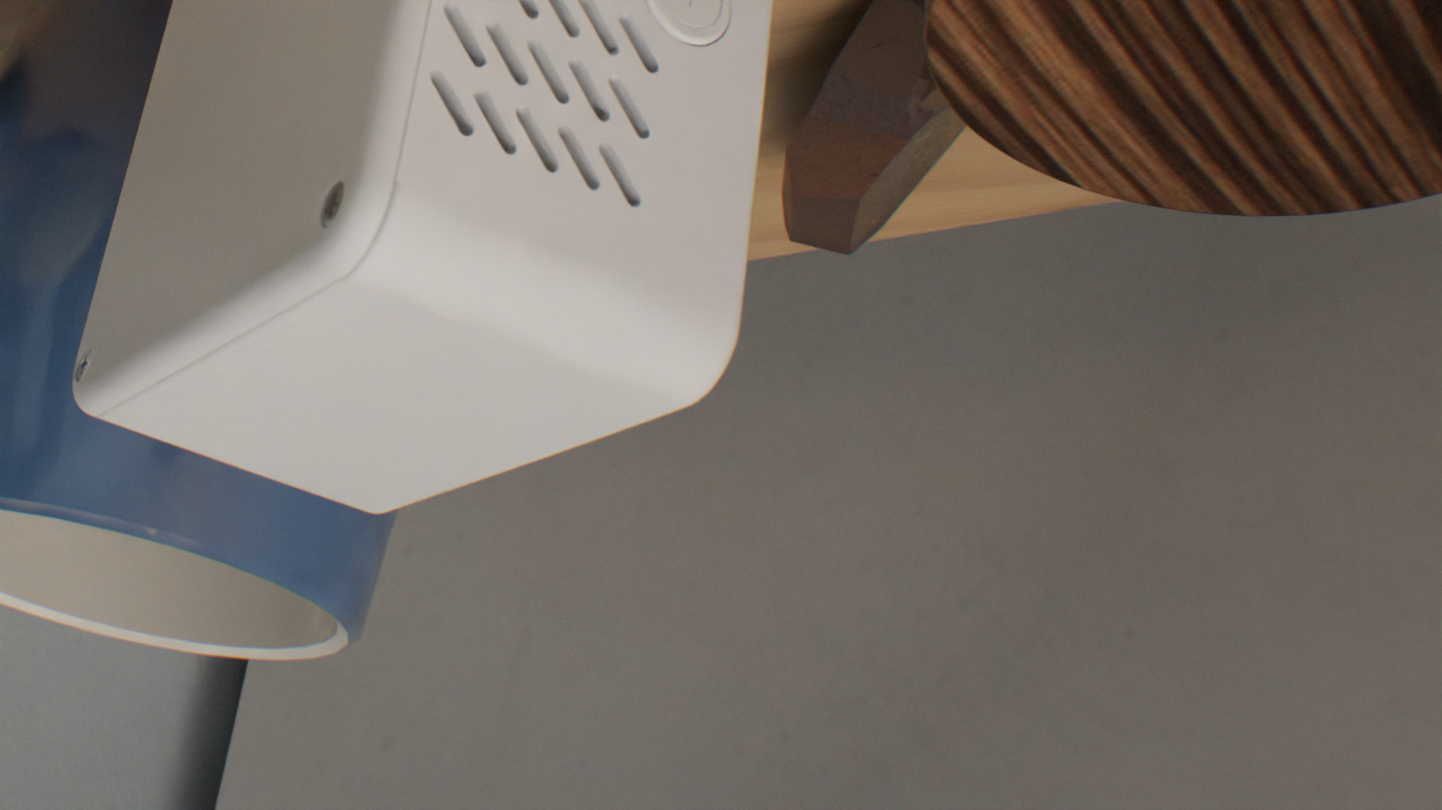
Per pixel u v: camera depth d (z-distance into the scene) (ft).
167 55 0.778
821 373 1.317
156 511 0.849
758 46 0.617
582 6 0.600
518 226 0.552
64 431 0.863
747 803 1.185
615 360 0.565
